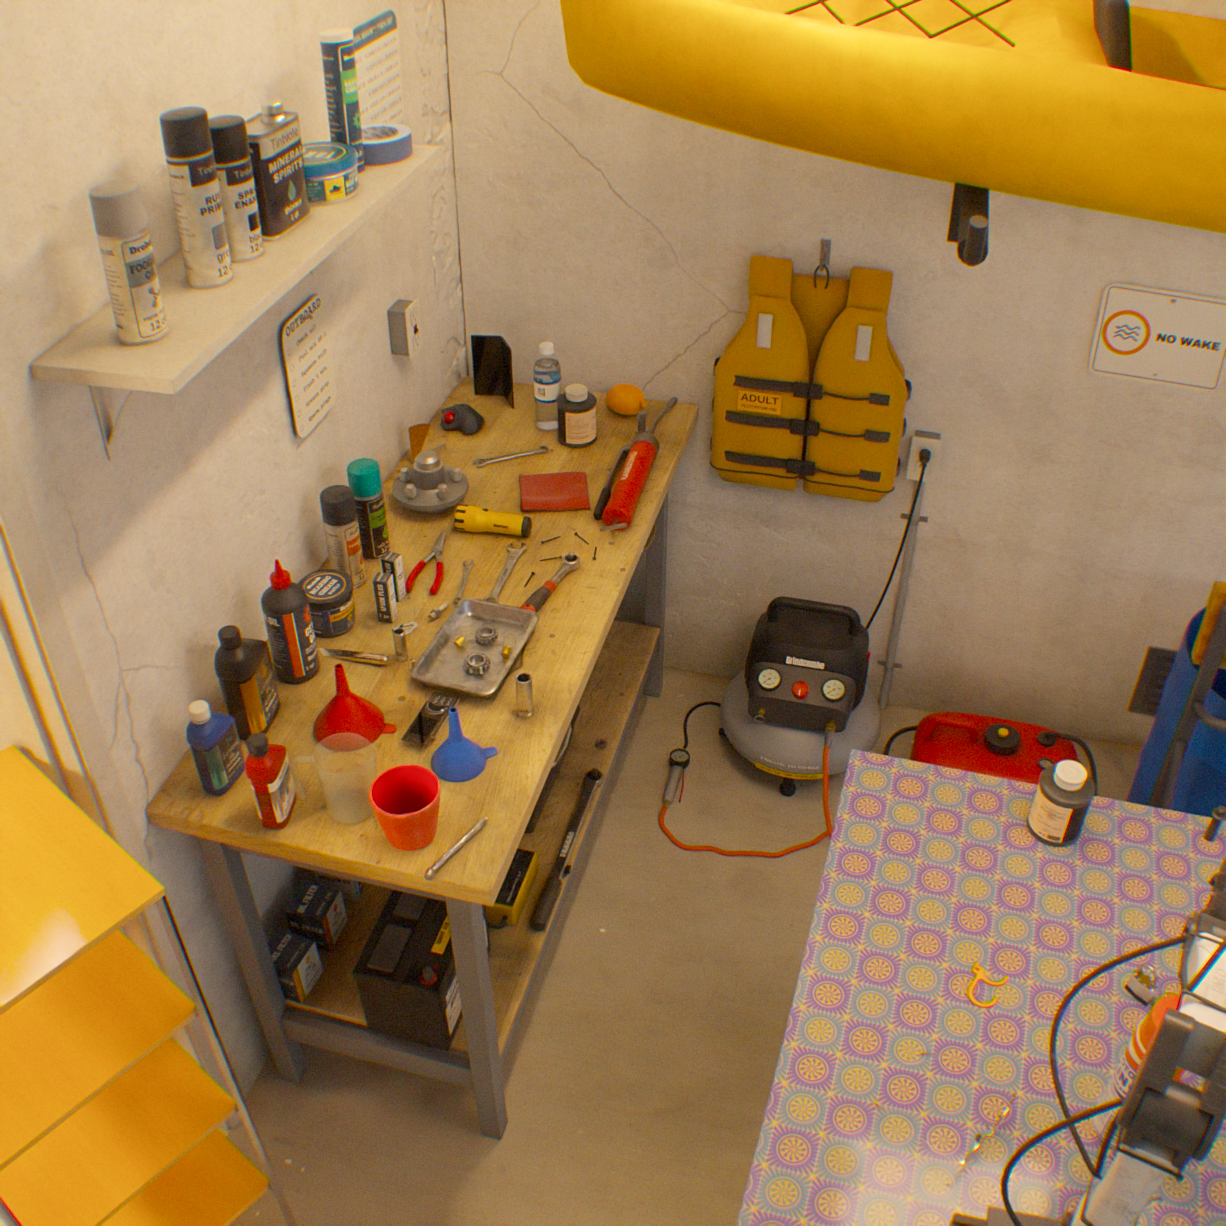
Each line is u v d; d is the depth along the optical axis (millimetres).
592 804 2815
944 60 1765
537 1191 2335
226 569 2123
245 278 1714
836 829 1974
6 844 1631
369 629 2327
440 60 2633
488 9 2578
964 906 1847
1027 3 2128
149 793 1979
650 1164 2381
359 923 2549
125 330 1544
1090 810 1995
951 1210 1467
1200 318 2555
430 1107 2479
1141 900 1845
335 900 2475
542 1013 2663
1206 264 2497
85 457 1682
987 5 2151
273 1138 2413
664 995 2700
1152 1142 1137
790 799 3158
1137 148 1712
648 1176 2361
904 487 3020
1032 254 2594
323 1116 2457
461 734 2011
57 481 1629
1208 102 1659
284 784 1917
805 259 2742
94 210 1451
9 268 1456
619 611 3485
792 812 3123
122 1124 1872
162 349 1544
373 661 2239
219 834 1949
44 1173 1796
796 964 2761
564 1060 2571
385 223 2515
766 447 2938
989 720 3138
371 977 2215
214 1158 2109
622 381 3050
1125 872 1890
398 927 2293
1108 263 2558
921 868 1908
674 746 3310
